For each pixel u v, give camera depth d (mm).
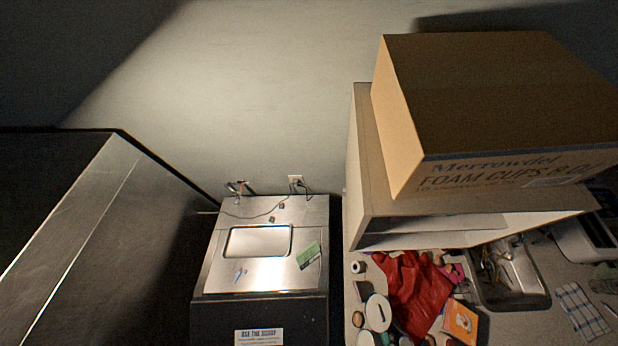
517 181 388
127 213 752
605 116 322
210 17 461
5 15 444
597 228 1097
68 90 608
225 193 1271
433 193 398
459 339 927
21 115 683
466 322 907
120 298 728
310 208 1185
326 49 532
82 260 617
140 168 802
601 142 293
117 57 530
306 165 1022
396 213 396
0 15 444
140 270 803
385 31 500
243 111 703
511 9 469
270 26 481
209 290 955
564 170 365
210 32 488
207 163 974
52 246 551
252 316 930
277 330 933
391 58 397
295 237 1095
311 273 1004
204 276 985
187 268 1062
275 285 973
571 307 1007
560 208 410
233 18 465
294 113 720
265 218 1146
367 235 804
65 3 430
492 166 321
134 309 779
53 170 620
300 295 947
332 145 888
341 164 1026
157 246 881
